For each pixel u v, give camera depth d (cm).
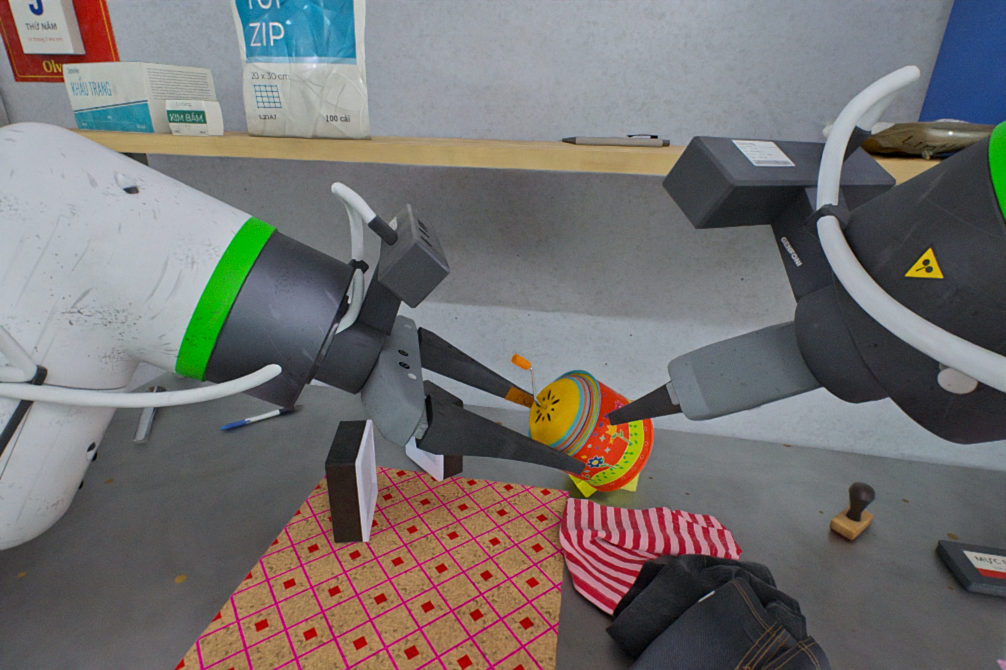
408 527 69.9
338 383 33.4
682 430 96.4
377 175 90.4
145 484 77.5
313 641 54.5
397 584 61.4
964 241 15.6
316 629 55.8
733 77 74.5
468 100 82.8
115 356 28.5
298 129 64.7
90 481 77.8
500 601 59.5
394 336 36.5
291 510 73.1
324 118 63.7
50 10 88.8
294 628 55.8
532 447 34.7
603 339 93.0
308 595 59.7
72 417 27.6
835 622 58.5
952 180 16.6
